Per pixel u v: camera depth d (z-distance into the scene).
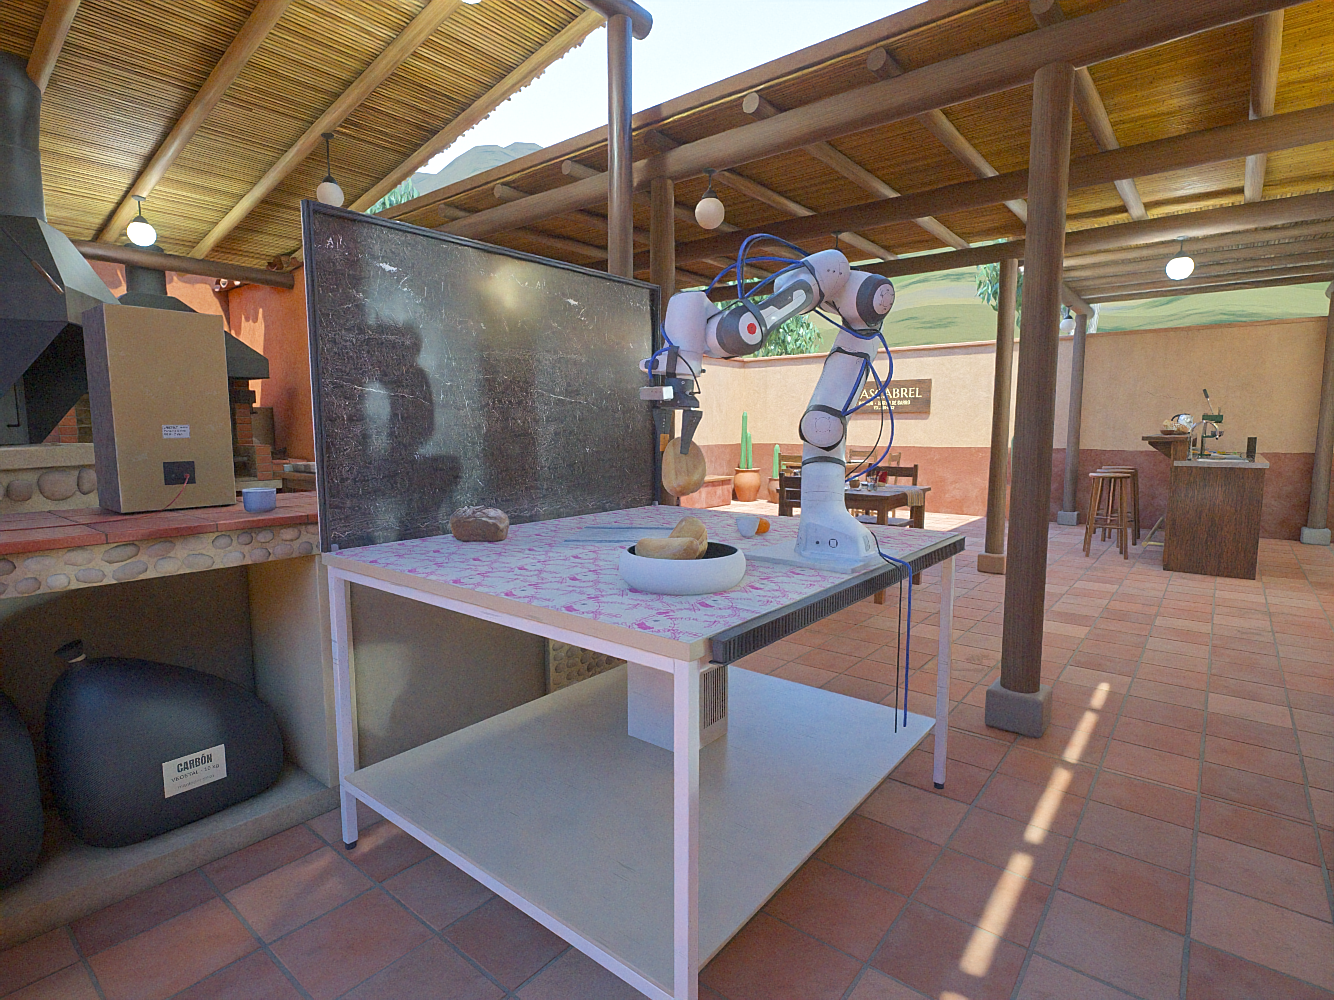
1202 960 1.566
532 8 3.490
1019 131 3.628
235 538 1.898
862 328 1.671
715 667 2.141
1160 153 3.455
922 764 2.473
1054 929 1.663
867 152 3.910
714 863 1.557
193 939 1.636
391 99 4.053
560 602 1.355
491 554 1.862
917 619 4.316
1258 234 5.435
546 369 2.480
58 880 1.728
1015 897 1.776
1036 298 2.569
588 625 1.245
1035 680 2.710
